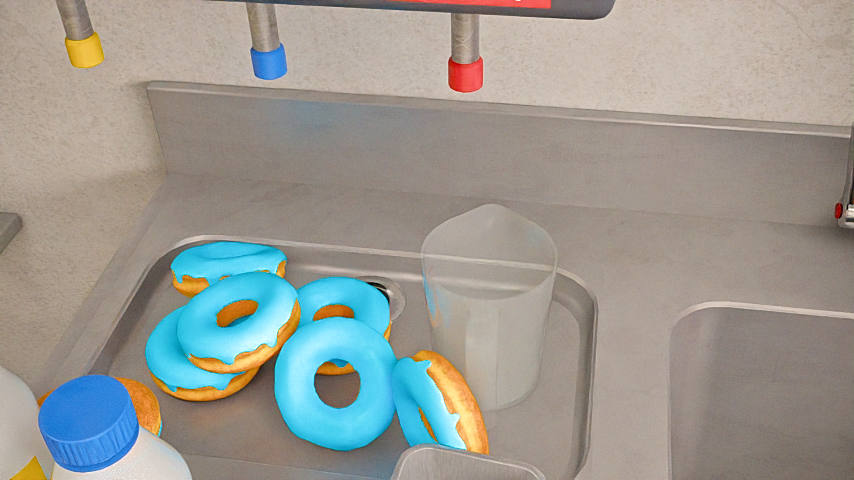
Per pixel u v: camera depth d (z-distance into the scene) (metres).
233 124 0.903
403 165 0.898
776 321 0.790
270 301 0.724
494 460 0.620
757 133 0.811
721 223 0.867
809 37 0.767
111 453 0.459
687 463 0.907
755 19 0.766
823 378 0.818
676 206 0.873
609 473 0.663
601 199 0.883
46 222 1.058
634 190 0.870
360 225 0.882
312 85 0.881
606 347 0.754
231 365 0.708
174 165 0.948
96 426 0.452
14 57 0.920
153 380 0.759
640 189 0.868
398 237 0.867
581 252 0.843
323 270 0.870
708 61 0.796
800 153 0.816
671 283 0.808
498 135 0.858
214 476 0.672
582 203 0.890
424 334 0.806
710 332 0.807
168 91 0.892
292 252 0.871
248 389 0.765
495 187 0.896
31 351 1.213
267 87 0.891
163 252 0.864
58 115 0.957
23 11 0.885
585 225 0.871
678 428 0.872
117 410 0.459
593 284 0.811
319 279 0.818
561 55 0.816
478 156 0.877
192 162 0.942
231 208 0.908
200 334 0.711
